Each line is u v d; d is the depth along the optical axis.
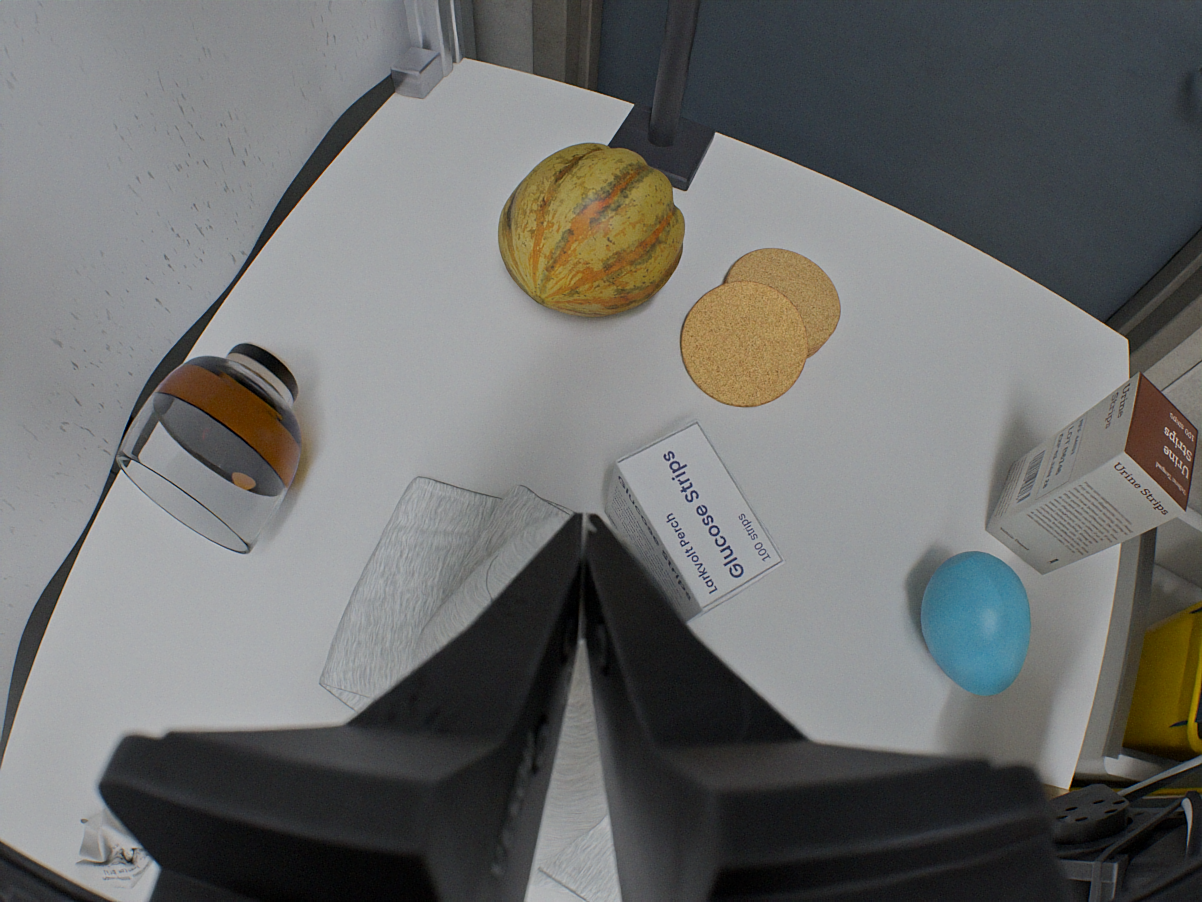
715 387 0.374
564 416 0.368
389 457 0.354
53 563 0.307
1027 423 0.383
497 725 0.062
